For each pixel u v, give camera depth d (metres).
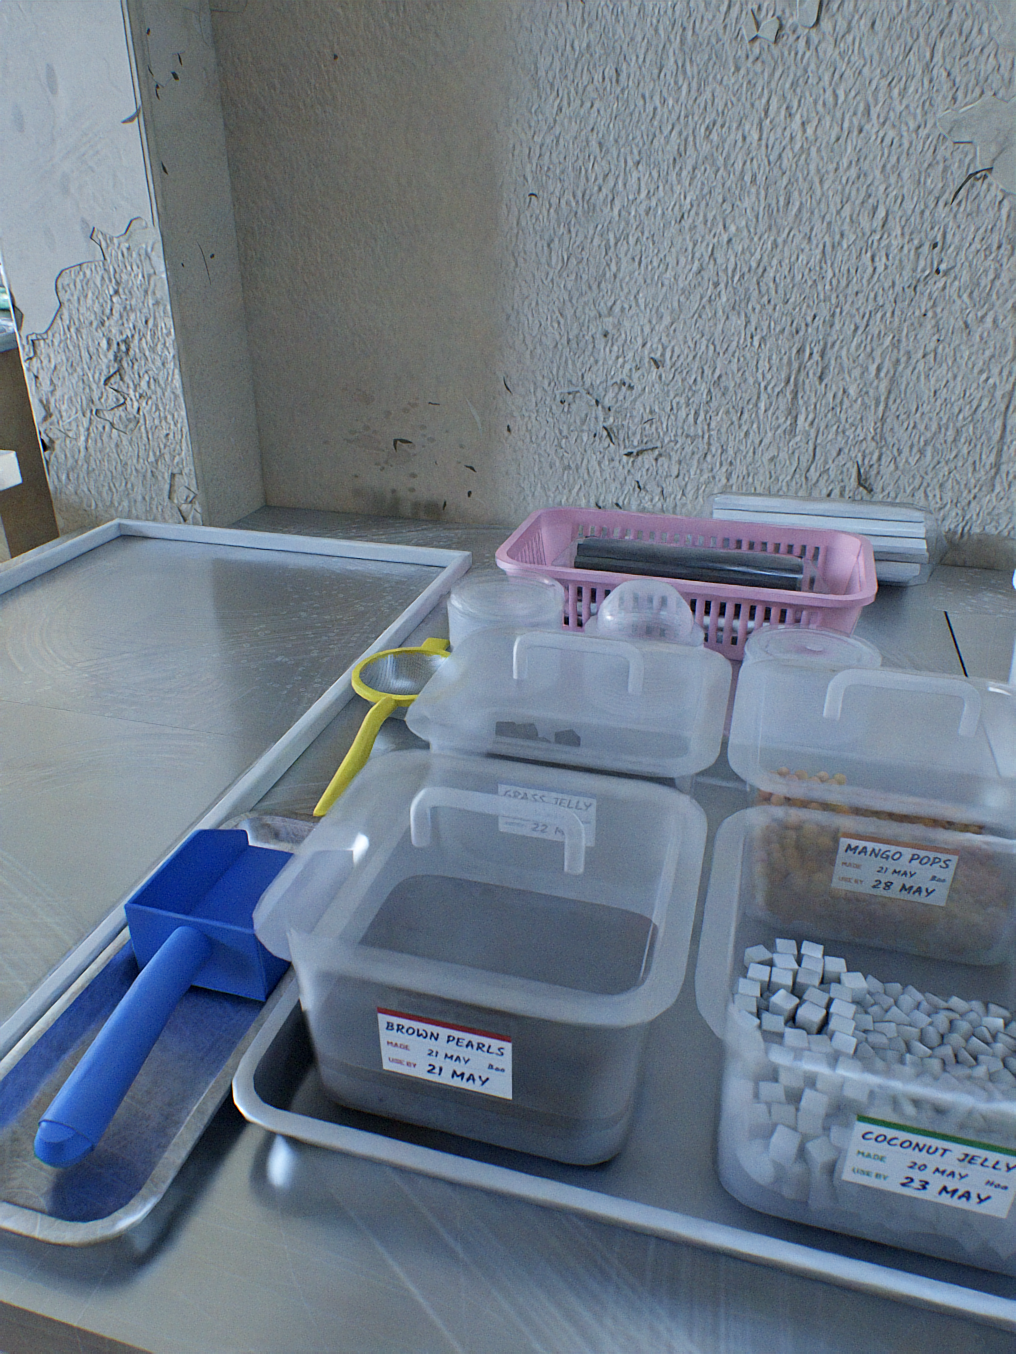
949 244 0.942
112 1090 0.409
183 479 1.138
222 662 0.844
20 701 0.779
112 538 1.145
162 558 1.087
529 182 1.023
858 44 0.894
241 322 1.171
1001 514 1.036
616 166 0.994
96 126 0.982
